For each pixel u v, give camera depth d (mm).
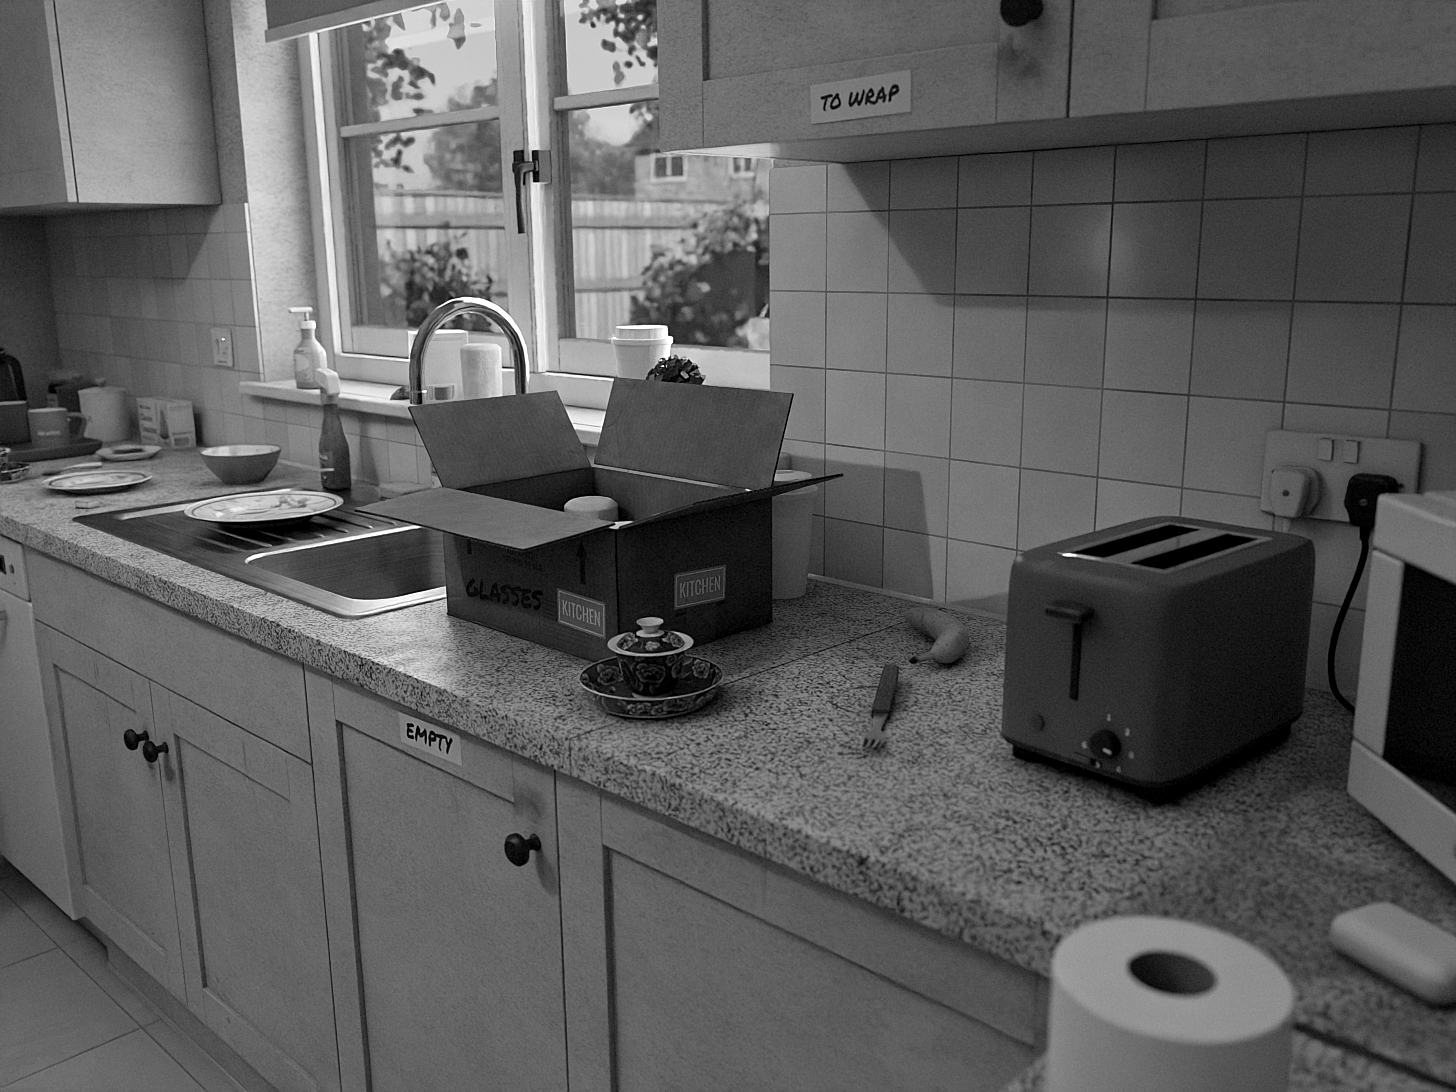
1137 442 1422
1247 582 1071
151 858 2139
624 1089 1300
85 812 2337
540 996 1365
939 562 1637
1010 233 1487
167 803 2023
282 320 2842
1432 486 1222
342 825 1617
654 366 1981
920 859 969
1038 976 908
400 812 1524
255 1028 1948
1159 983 656
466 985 1485
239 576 1821
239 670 1751
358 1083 1713
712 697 1295
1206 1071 581
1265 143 1274
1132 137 1293
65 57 2561
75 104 2587
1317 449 1280
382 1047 1663
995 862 963
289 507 2305
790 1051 1116
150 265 3121
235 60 2683
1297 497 1275
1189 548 1140
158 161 2718
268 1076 1927
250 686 1736
